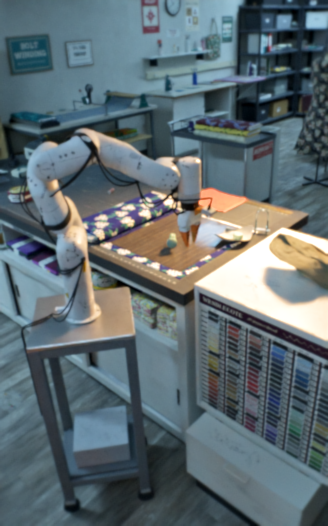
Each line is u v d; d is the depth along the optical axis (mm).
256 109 7864
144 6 5962
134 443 1919
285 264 1752
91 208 2431
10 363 2729
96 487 1981
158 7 6143
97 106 5669
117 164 1336
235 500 1754
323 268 1570
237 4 7339
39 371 1496
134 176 1334
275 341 1522
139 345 2060
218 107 7242
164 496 1934
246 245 1977
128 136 5623
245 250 1935
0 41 4703
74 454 1779
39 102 5256
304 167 5992
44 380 1517
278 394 1577
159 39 6330
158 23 6228
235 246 1971
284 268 1725
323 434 1503
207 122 3900
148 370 2089
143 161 1310
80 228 1527
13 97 5002
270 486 1582
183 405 1954
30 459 2119
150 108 5539
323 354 1374
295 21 8608
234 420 1806
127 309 1622
